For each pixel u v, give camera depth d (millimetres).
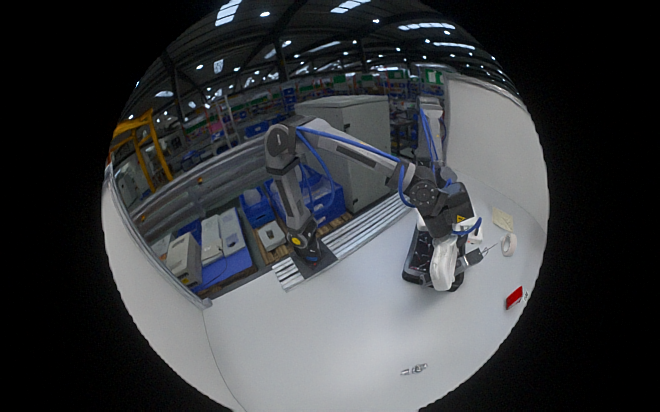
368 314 434
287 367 330
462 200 258
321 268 550
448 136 861
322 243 634
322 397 245
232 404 147
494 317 261
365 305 458
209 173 2396
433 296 421
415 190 282
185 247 1472
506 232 481
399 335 360
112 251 125
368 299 472
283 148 316
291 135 286
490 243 482
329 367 324
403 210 700
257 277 598
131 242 246
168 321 251
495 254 436
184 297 417
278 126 292
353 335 391
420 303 418
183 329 296
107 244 100
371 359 324
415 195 288
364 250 621
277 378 298
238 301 516
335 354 354
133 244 254
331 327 421
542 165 253
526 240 384
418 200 291
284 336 411
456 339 284
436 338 315
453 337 294
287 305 495
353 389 257
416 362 279
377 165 291
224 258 1660
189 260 1376
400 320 395
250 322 451
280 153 328
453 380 160
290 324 442
